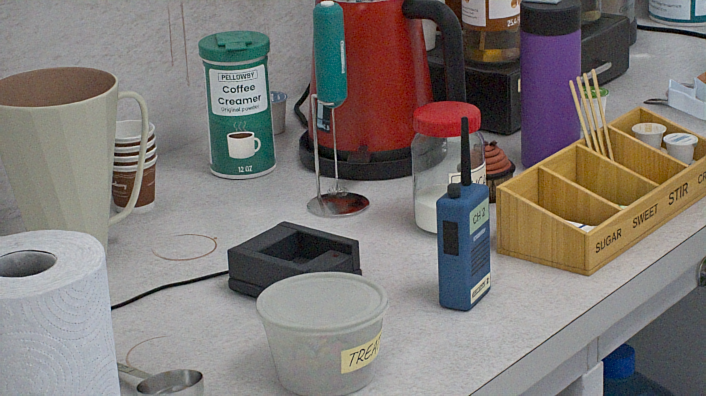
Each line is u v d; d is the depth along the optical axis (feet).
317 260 5.426
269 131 6.471
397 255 5.724
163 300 5.474
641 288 5.538
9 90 5.731
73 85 5.810
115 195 6.181
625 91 7.251
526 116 6.334
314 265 5.390
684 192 5.939
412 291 5.448
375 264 5.663
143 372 4.879
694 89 6.895
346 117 6.368
